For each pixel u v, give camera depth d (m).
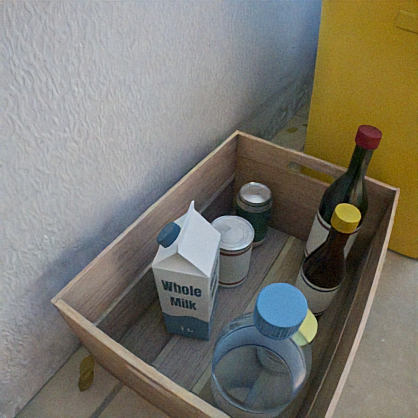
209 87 0.538
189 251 0.356
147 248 0.455
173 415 0.378
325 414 0.246
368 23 0.398
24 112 0.269
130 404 0.419
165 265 0.369
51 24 0.252
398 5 0.360
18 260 0.324
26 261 0.335
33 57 0.253
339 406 0.417
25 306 0.354
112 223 0.453
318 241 0.509
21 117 0.268
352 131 0.524
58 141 0.318
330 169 0.515
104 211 0.428
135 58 0.365
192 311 0.428
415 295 0.555
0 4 0.203
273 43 0.696
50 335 0.413
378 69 0.434
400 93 0.437
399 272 0.595
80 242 0.407
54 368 0.444
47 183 0.326
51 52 0.266
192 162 0.590
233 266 0.519
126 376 0.362
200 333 0.475
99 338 0.296
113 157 0.404
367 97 0.471
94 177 0.387
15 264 0.322
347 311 0.449
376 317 0.525
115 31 0.320
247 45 0.593
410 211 0.554
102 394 0.427
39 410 0.399
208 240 0.388
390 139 0.493
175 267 0.367
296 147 0.913
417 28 0.357
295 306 0.200
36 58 0.256
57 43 0.267
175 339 0.499
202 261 0.365
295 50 0.843
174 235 0.367
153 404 0.413
